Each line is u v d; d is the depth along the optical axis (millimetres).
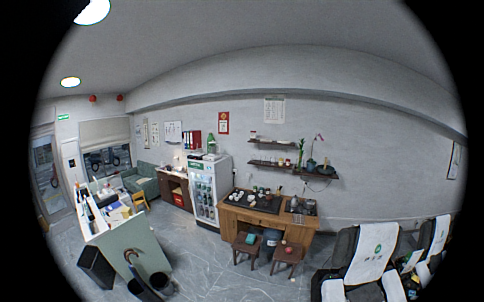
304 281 1162
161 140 2775
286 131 1830
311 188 1872
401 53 575
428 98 643
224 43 1317
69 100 1123
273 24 921
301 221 1398
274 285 1164
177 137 2543
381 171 1418
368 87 1069
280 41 1233
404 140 1169
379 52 805
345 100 1444
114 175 2663
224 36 1159
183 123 2426
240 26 980
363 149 1485
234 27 994
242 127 2038
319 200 1863
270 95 1785
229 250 1731
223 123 2114
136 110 2684
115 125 2580
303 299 915
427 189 1002
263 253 1688
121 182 2911
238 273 1349
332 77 1211
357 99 1337
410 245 949
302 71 1316
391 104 1036
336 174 1550
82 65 645
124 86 2130
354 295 534
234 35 1148
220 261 1520
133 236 835
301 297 947
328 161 1708
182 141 2515
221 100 2056
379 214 1508
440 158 785
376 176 1463
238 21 895
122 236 727
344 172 1650
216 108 2116
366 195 1568
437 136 783
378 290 452
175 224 2140
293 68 1342
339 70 1156
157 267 1021
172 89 2003
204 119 2240
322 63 1207
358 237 814
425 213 1019
